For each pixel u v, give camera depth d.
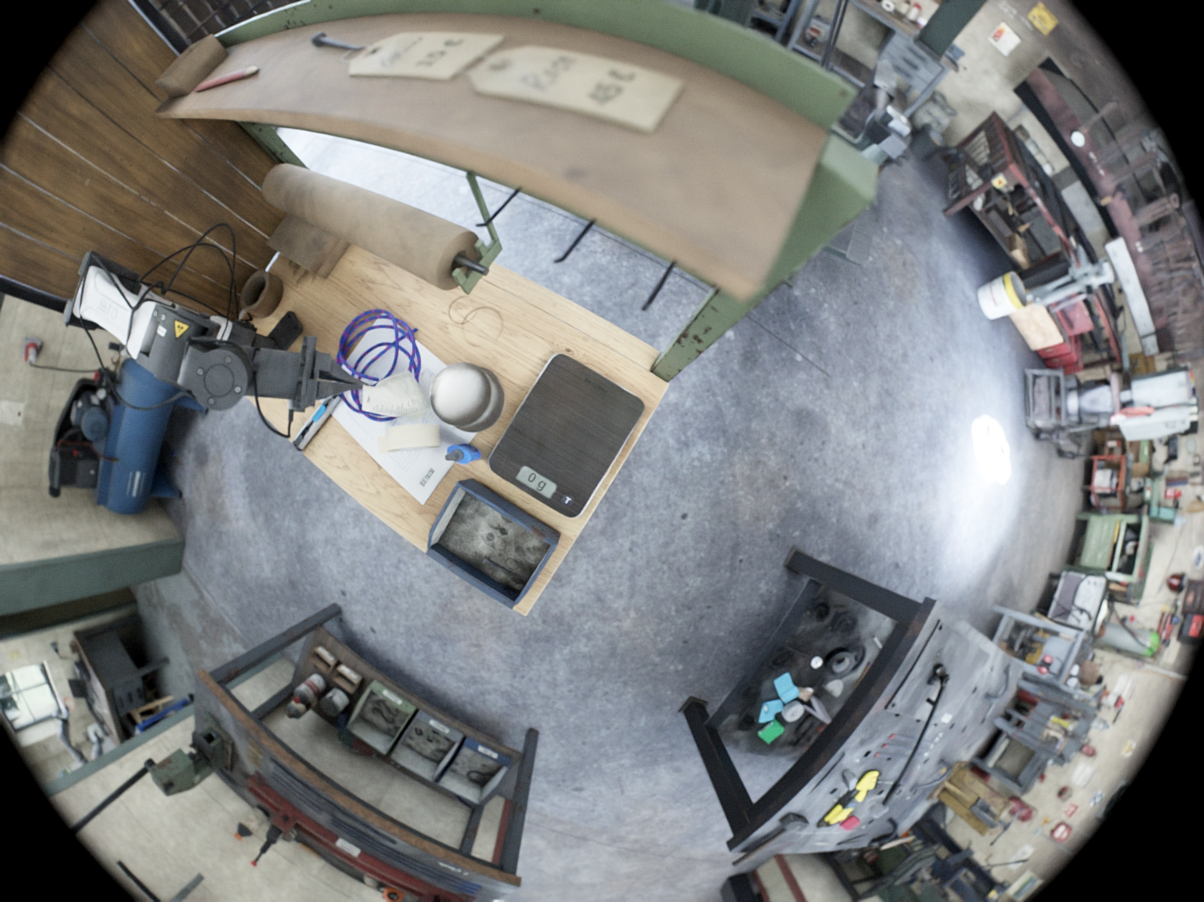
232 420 1.465
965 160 1.411
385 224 0.388
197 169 0.309
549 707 1.377
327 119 0.123
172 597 1.367
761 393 1.488
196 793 0.362
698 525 1.445
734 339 1.505
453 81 0.121
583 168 0.116
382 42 0.124
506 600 0.511
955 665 0.593
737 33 0.095
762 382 1.492
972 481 1.461
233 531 1.419
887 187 1.607
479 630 1.405
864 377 1.499
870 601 0.869
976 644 0.605
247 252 0.534
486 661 1.394
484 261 0.433
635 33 0.118
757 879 1.129
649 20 0.107
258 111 0.126
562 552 0.555
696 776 1.338
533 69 0.119
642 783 1.336
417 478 0.561
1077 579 1.032
